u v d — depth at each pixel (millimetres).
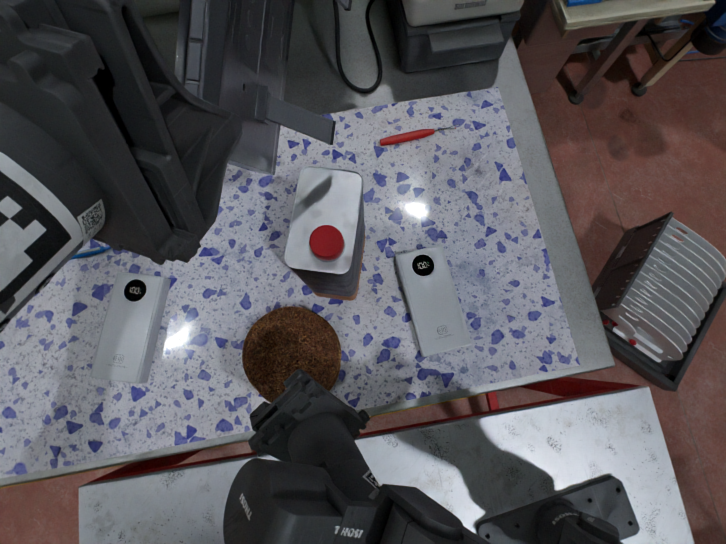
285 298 554
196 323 545
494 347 541
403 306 553
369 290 557
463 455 507
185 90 147
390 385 529
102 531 483
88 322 544
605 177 1526
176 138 166
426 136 605
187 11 191
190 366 532
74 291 553
